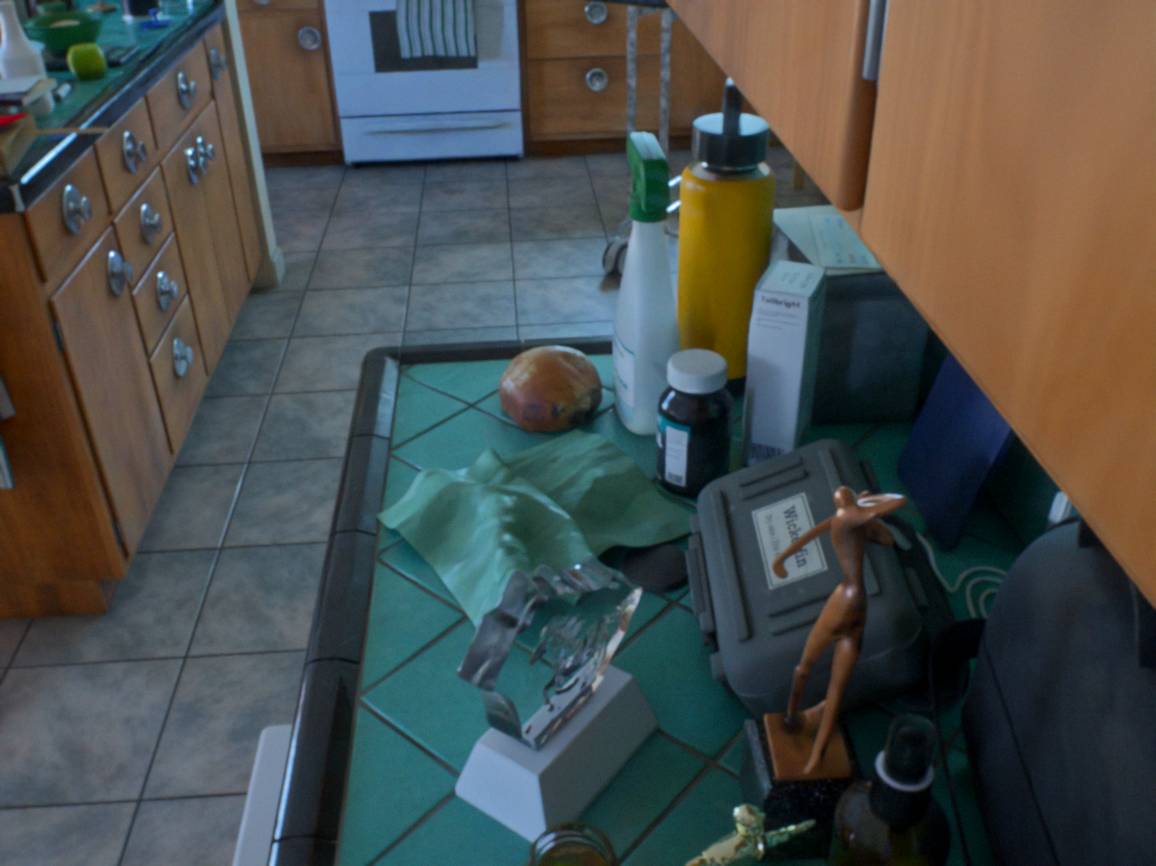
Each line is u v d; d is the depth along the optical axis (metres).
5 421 1.935
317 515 2.471
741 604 0.700
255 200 3.410
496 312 3.371
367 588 0.837
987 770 0.604
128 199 2.285
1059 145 0.200
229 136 3.133
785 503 0.765
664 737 0.704
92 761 1.859
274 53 4.320
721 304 1.019
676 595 0.825
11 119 1.783
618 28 4.376
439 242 3.877
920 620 0.659
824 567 0.696
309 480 2.593
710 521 0.788
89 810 1.770
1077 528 0.532
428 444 1.014
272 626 2.151
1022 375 0.221
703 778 0.675
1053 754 0.506
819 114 0.351
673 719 0.717
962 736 0.699
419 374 1.132
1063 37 0.196
